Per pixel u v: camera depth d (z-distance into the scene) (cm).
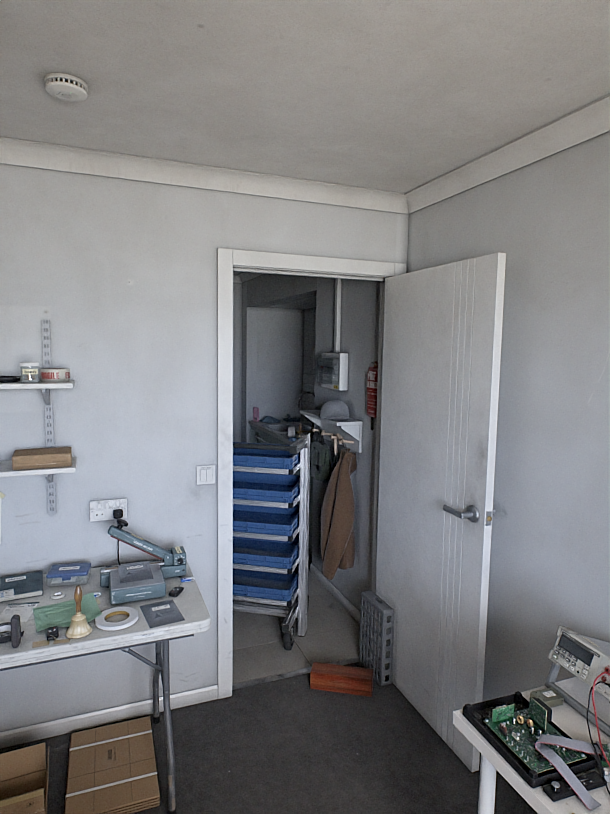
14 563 219.6
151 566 215.2
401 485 258.5
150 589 198.7
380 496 277.9
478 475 206.1
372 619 274.9
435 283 229.1
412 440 248.6
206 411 242.6
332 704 254.6
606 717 140.5
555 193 184.8
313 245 253.5
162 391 234.5
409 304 248.3
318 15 121.9
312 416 351.4
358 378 326.1
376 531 289.2
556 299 185.4
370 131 186.6
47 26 127.8
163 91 159.6
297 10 120.2
